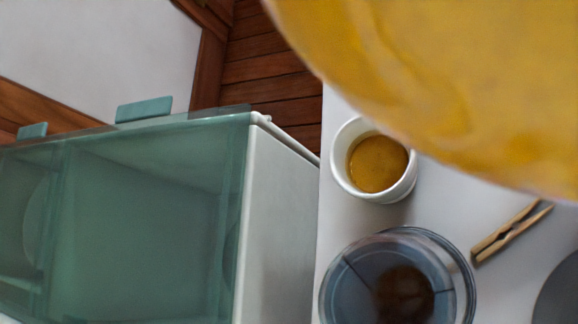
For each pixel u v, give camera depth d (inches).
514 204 10.85
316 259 13.24
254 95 60.28
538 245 10.20
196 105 57.50
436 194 12.04
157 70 50.75
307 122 54.76
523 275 10.17
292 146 19.66
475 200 11.43
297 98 56.87
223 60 64.58
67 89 37.98
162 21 51.84
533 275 10.04
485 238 10.64
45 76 35.55
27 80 33.68
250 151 16.10
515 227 10.29
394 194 10.65
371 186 11.75
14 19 32.19
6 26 31.45
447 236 11.53
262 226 16.31
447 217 11.69
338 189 13.59
